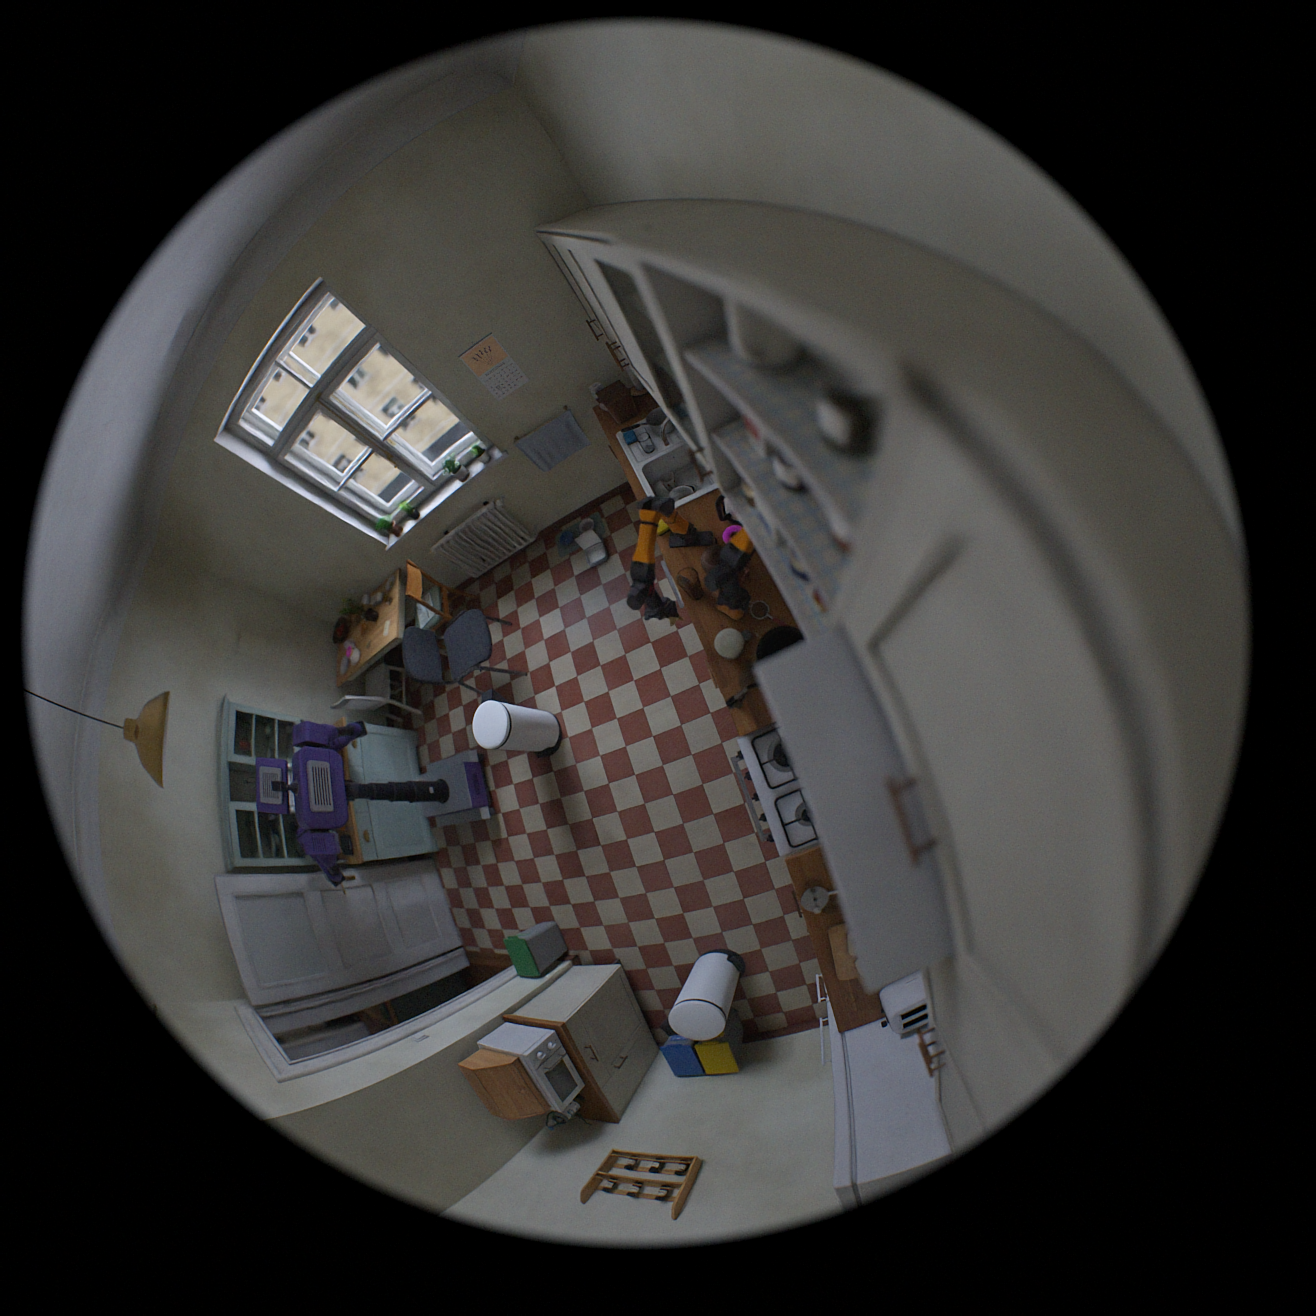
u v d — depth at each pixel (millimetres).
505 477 2489
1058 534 86
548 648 2827
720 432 738
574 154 581
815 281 155
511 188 759
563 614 2868
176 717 1121
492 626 3131
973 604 177
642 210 518
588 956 1957
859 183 158
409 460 2127
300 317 898
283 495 1673
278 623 2357
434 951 2009
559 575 3004
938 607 225
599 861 2179
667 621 2525
